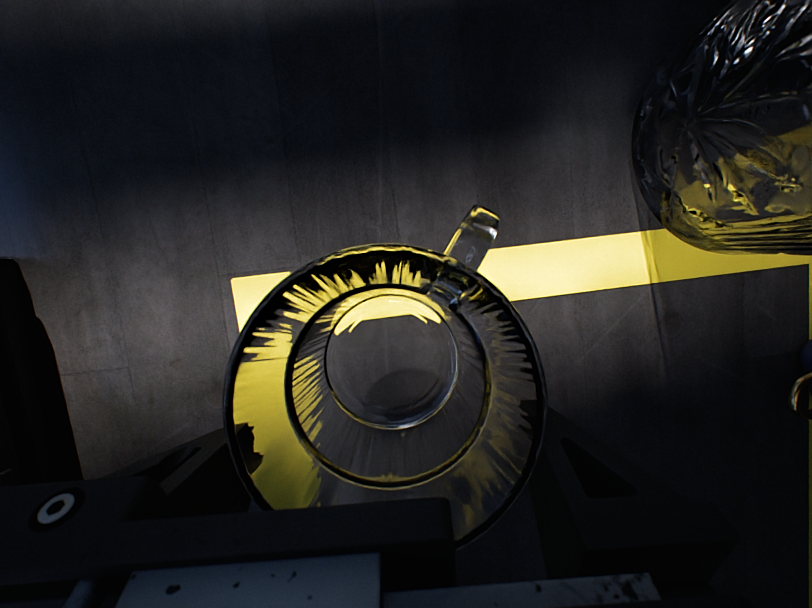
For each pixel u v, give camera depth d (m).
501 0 0.220
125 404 0.230
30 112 0.210
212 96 0.215
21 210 0.215
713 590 0.090
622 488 0.096
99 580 0.065
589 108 0.230
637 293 0.245
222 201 0.222
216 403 0.234
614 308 0.245
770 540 0.272
